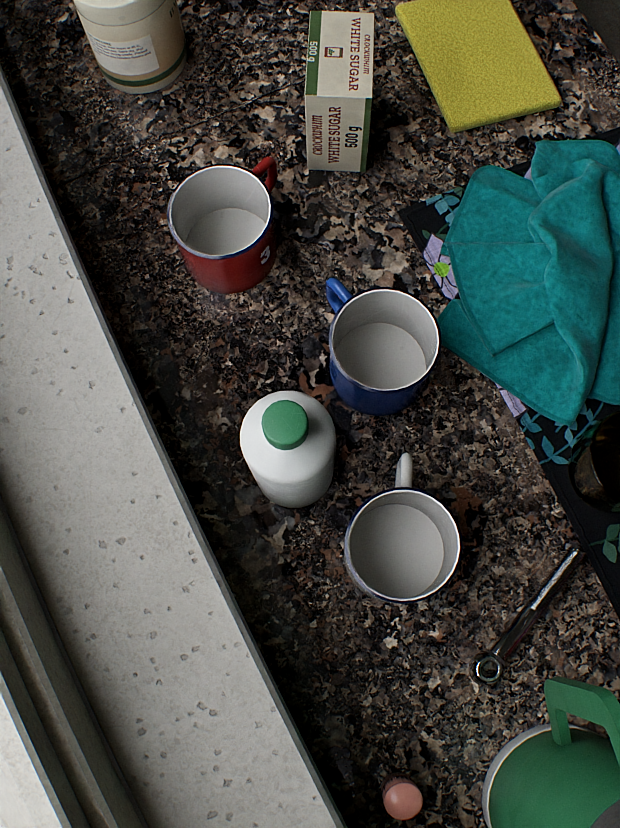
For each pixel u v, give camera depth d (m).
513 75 0.821
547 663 0.717
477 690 0.714
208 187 0.759
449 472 0.754
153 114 0.837
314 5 0.862
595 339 0.756
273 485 0.623
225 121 0.833
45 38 0.863
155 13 0.736
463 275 0.781
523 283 0.776
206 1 0.867
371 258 0.798
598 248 0.773
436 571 0.732
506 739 0.704
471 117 0.811
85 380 0.643
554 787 0.537
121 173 0.824
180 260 0.802
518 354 0.766
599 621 0.723
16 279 0.662
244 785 0.578
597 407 0.762
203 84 0.843
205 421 0.769
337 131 0.746
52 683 0.547
